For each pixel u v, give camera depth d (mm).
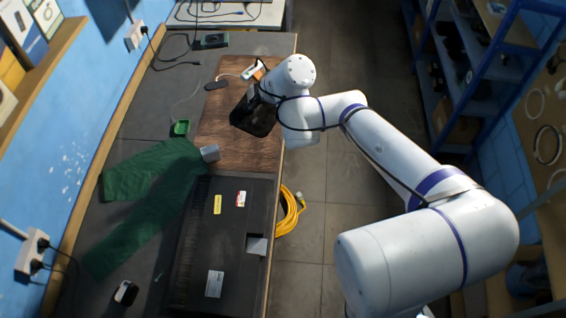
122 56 1456
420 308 451
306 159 2301
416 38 2712
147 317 1026
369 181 2206
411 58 2864
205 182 1224
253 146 1386
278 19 1829
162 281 1093
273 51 1707
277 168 1329
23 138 902
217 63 1664
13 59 665
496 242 418
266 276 1106
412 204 552
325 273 1889
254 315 1021
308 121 908
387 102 2578
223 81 1583
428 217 447
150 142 1405
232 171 1325
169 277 1081
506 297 1310
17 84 690
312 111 908
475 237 418
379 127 739
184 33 1801
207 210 1164
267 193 1197
